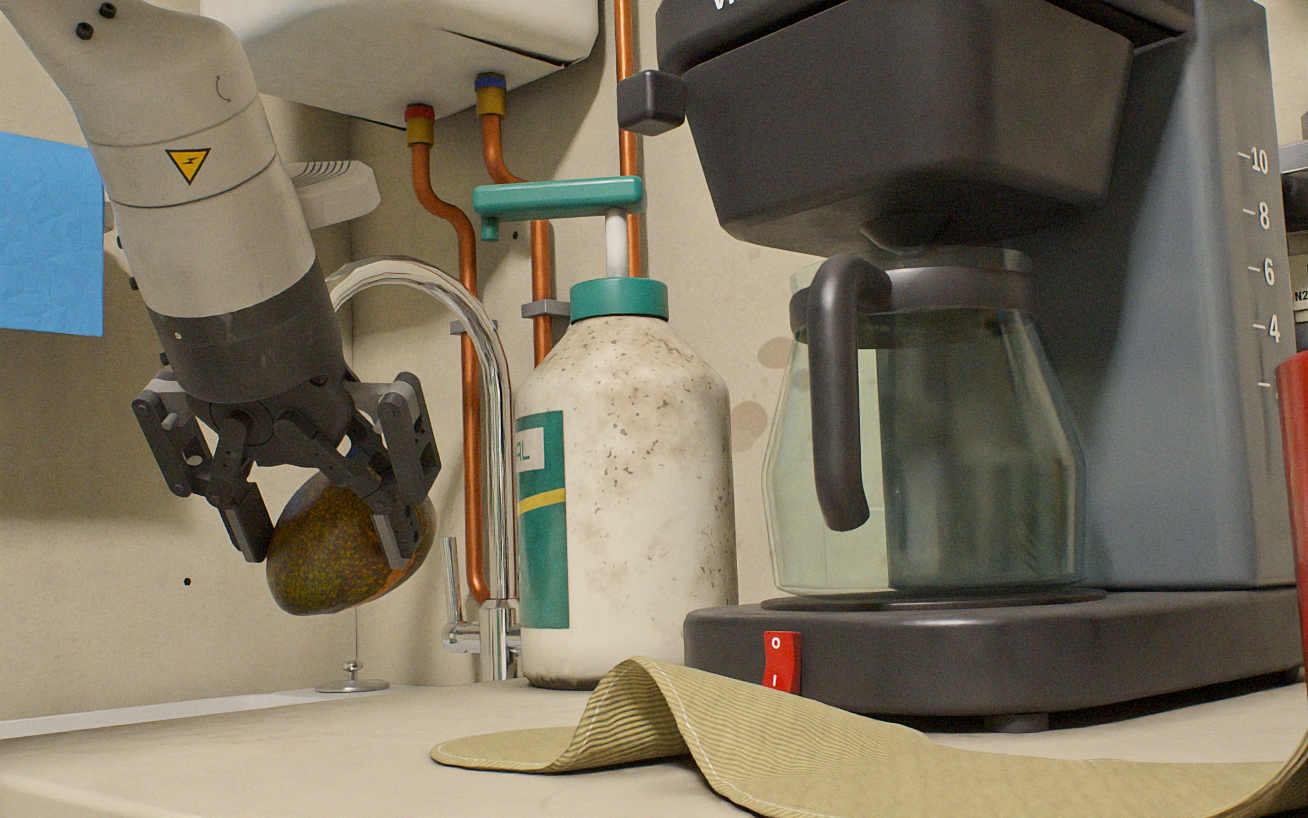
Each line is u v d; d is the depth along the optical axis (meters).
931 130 0.480
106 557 1.177
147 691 1.190
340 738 0.495
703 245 1.046
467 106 1.210
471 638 1.113
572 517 0.643
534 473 0.660
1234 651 0.515
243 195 0.536
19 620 1.119
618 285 0.680
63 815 0.398
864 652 0.458
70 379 1.170
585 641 0.635
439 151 1.295
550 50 1.088
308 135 1.369
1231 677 0.514
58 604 1.143
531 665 0.658
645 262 1.090
